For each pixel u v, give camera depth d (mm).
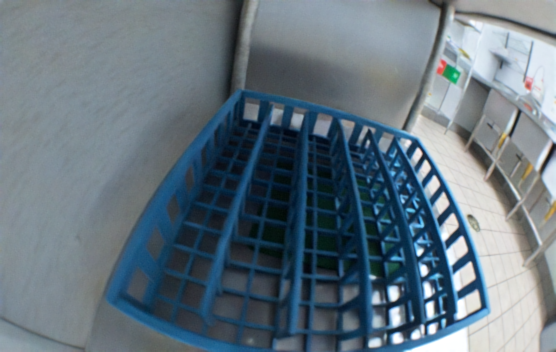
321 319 230
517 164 1106
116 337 132
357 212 271
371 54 575
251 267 260
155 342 154
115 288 120
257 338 198
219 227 314
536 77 606
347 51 585
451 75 1520
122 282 129
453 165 1350
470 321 126
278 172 419
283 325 218
